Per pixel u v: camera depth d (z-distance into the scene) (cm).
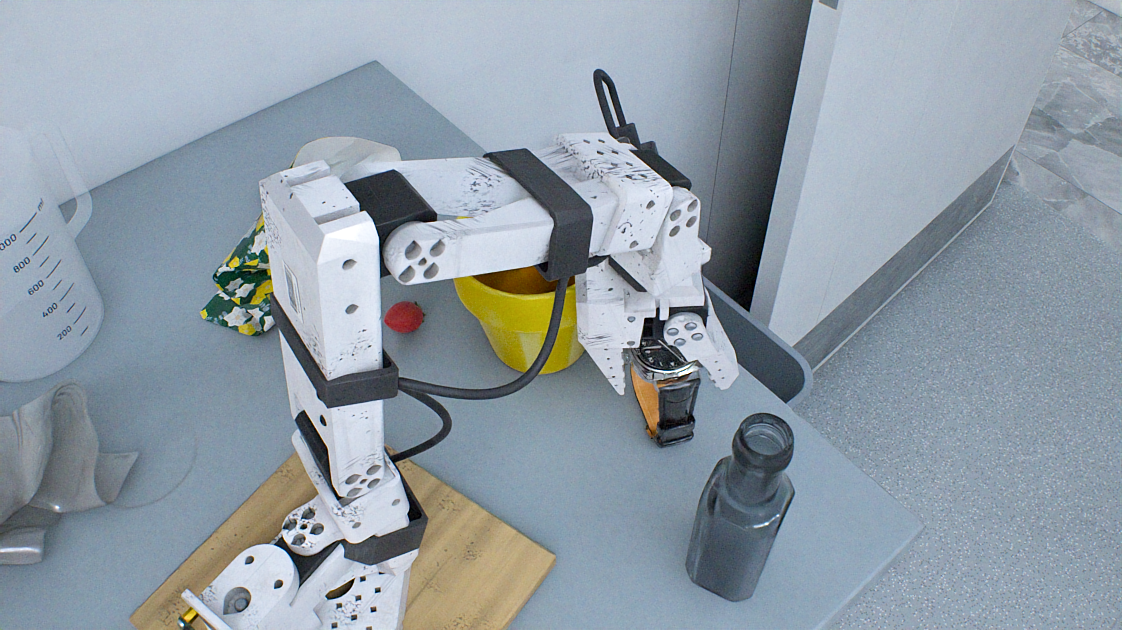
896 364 168.3
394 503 39.2
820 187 115.3
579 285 44.8
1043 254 187.5
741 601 46.5
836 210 124.6
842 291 149.6
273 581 39.0
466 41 89.1
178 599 46.0
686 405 49.8
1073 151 211.9
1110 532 142.3
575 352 56.2
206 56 71.5
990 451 154.4
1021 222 194.5
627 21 102.9
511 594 46.1
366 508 37.9
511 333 52.4
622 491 51.2
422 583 46.6
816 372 167.6
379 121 76.0
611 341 46.0
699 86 120.4
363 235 28.3
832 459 52.3
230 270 61.3
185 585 46.5
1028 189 202.2
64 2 61.0
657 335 46.3
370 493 37.9
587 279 44.6
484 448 53.5
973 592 136.7
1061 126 218.9
